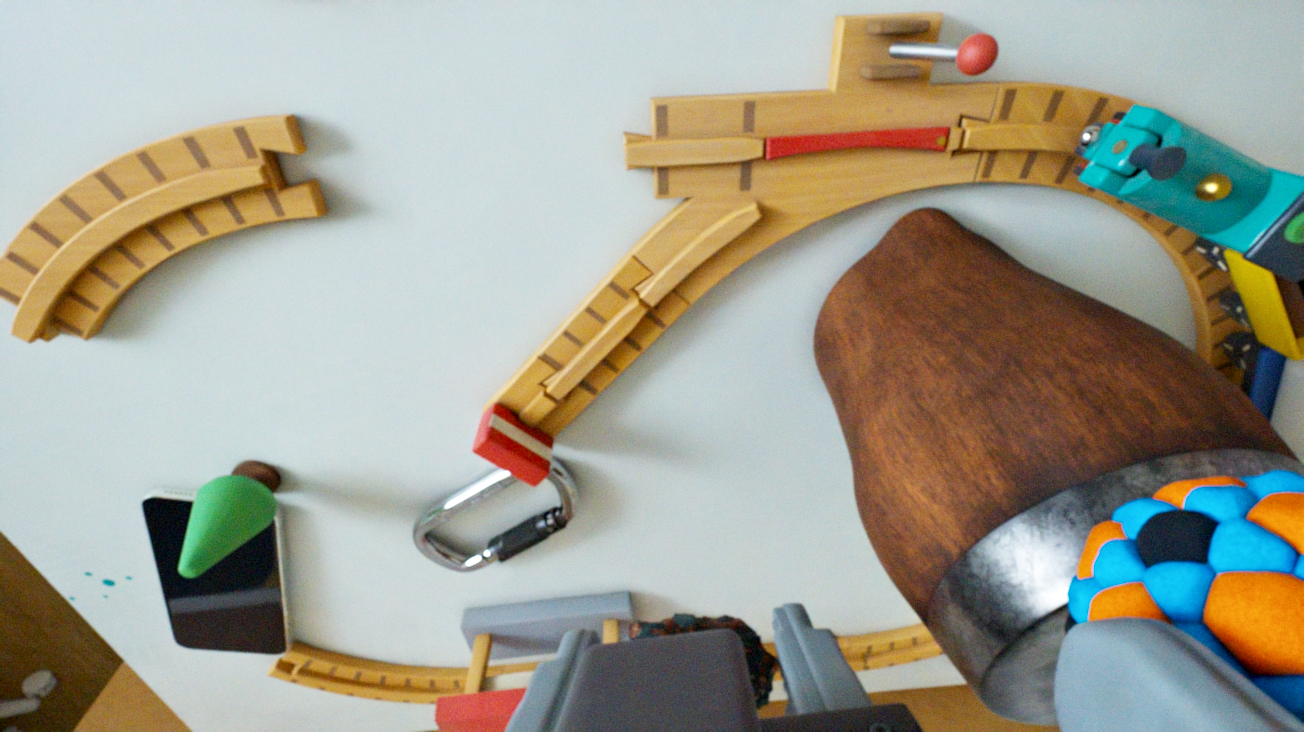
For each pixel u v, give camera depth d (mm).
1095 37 239
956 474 180
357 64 226
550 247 272
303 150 239
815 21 229
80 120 230
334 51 223
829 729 112
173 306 276
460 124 241
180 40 218
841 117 241
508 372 308
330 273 272
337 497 349
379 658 441
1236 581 87
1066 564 152
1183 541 96
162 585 365
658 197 254
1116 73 247
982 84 238
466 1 218
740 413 334
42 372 290
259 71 225
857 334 256
